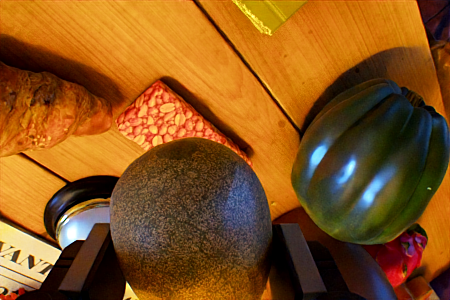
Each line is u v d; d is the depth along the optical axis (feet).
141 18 0.848
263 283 0.346
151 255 0.297
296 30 1.011
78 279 0.291
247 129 1.166
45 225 1.092
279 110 1.167
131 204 0.312
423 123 0.961
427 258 2.494
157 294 0.308
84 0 0.777
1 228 1.034
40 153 0.962
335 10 1.013
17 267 1.156
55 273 0.320
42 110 0.762
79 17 0.795
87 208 1.031
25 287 1.228
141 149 1.073
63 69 0.853
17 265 1.150
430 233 2.224
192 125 1.020
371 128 0.973
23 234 1.079
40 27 0.775
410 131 0.966
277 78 1.088
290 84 1.118
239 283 0.315
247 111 1.124
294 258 0.327
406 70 1.256
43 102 0.760
